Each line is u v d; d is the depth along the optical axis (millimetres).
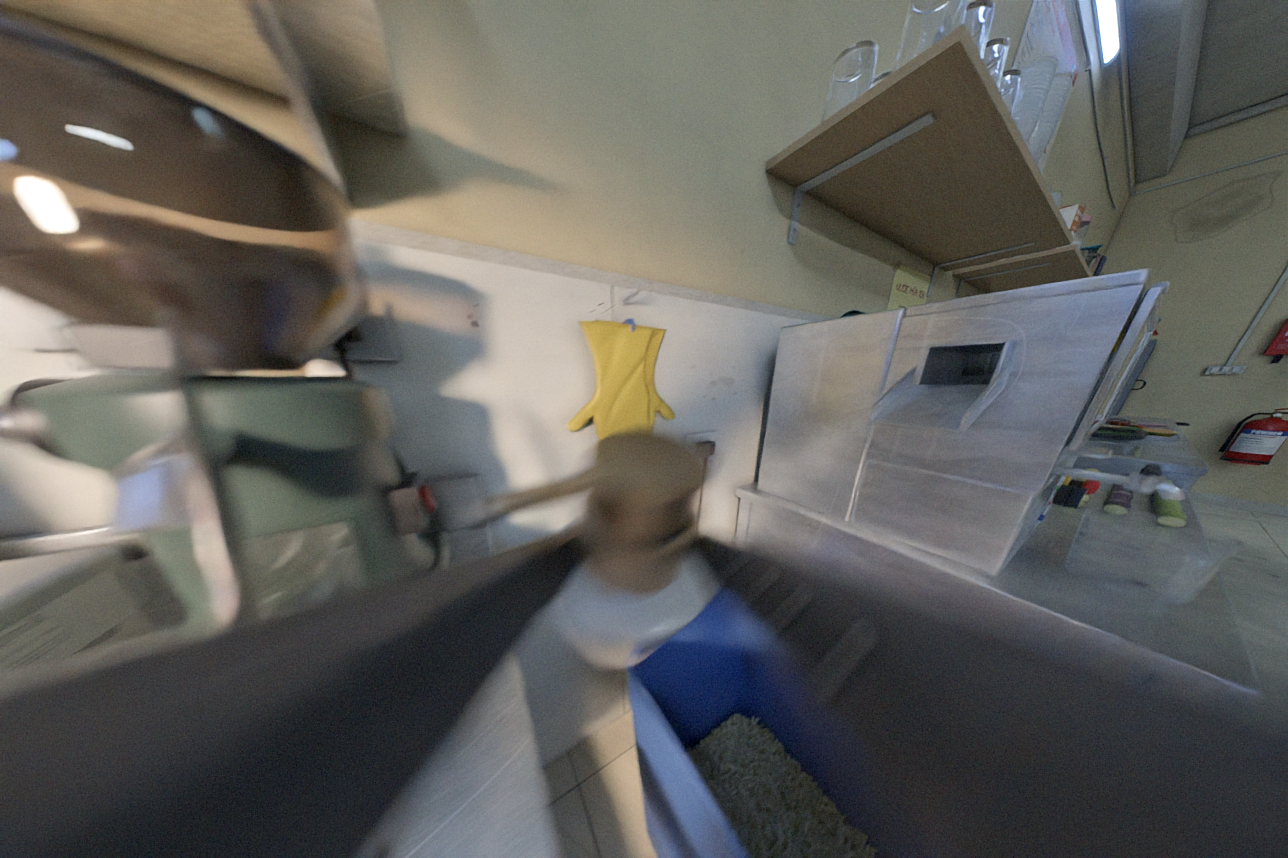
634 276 466
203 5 195
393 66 287
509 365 401
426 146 313
